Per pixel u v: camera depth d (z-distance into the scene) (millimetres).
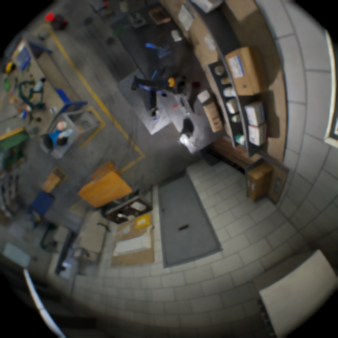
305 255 287
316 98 229
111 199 1784
